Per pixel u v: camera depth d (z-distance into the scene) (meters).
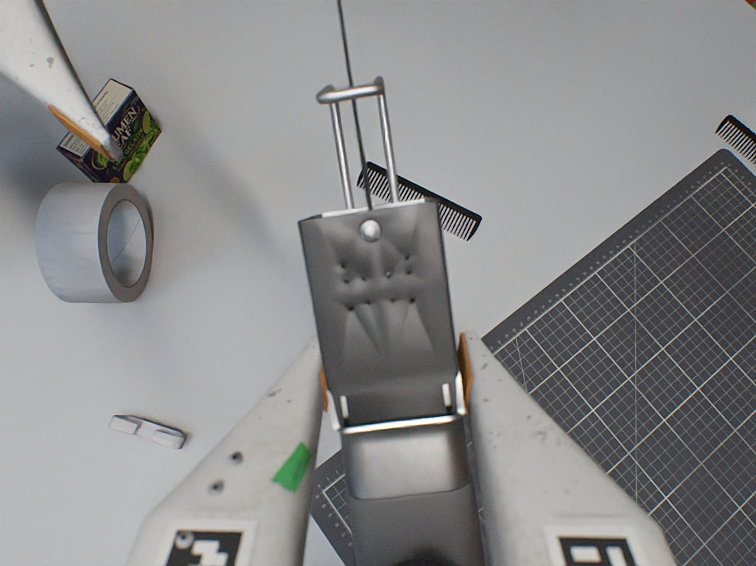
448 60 0.571
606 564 0.091
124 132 0.471
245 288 0.488
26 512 0.426
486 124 0.552
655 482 0.458
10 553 0.417
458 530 0.140
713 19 0.608
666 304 0.504
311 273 0.130
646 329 0.496
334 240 0.128
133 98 0.462
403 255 0.133
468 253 0.510
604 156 0.549
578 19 0.597
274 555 0.095
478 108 0.556
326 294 0.131
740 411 0.480
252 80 0.550
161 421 0.451
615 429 0.469
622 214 0.531
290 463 0.111
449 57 0.572
